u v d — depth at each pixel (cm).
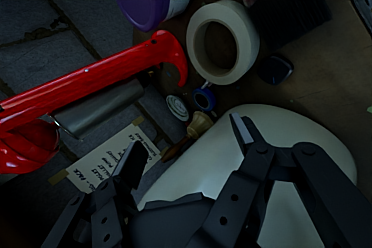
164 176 18.6
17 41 35.9
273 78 18.2
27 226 29.4
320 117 18.0
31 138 18.0
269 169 6.3
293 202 12.3
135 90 25.7
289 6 12.8
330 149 16.5
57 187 33.0
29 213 30.2
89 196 9.1
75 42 41.7
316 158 5.8
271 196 12.4
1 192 29.2
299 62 16.0
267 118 19.4
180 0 18.0
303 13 12.4
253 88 22.1
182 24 23.9
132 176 10.5
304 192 6.6
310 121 18.4
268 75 18.4
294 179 6.8
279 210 11.8
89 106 21.1
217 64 24.0
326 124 18.0
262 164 6.4
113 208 6.7
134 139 42.5
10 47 35.1
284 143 16.2
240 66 18.6
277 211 11.7
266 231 10.9
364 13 11.3
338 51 13.3
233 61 21.6
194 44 21.6
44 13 40.0
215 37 21.2
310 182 5.3
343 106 15.7
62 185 33.5
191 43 21.9
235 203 5.1
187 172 16.2
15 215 29.0
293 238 10.8
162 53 25.4
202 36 22.0
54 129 20.9
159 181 18.3
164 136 47.0
